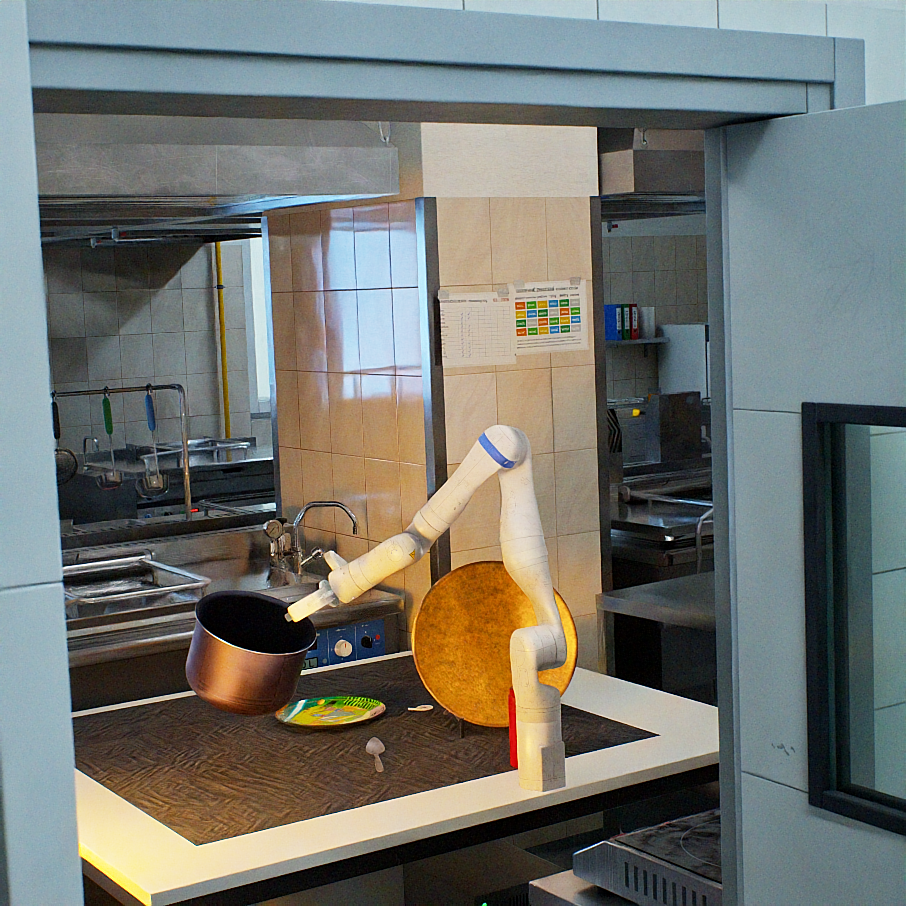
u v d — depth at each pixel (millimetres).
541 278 5100
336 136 4582
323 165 4532
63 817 853
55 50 1234
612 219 7504
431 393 4896
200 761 3619
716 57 1595
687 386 11979
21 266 823
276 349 5701
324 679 4333
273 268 5666
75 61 1243
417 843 3144
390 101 1408
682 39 1569
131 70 1269
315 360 5475
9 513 827
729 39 1603
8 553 828
